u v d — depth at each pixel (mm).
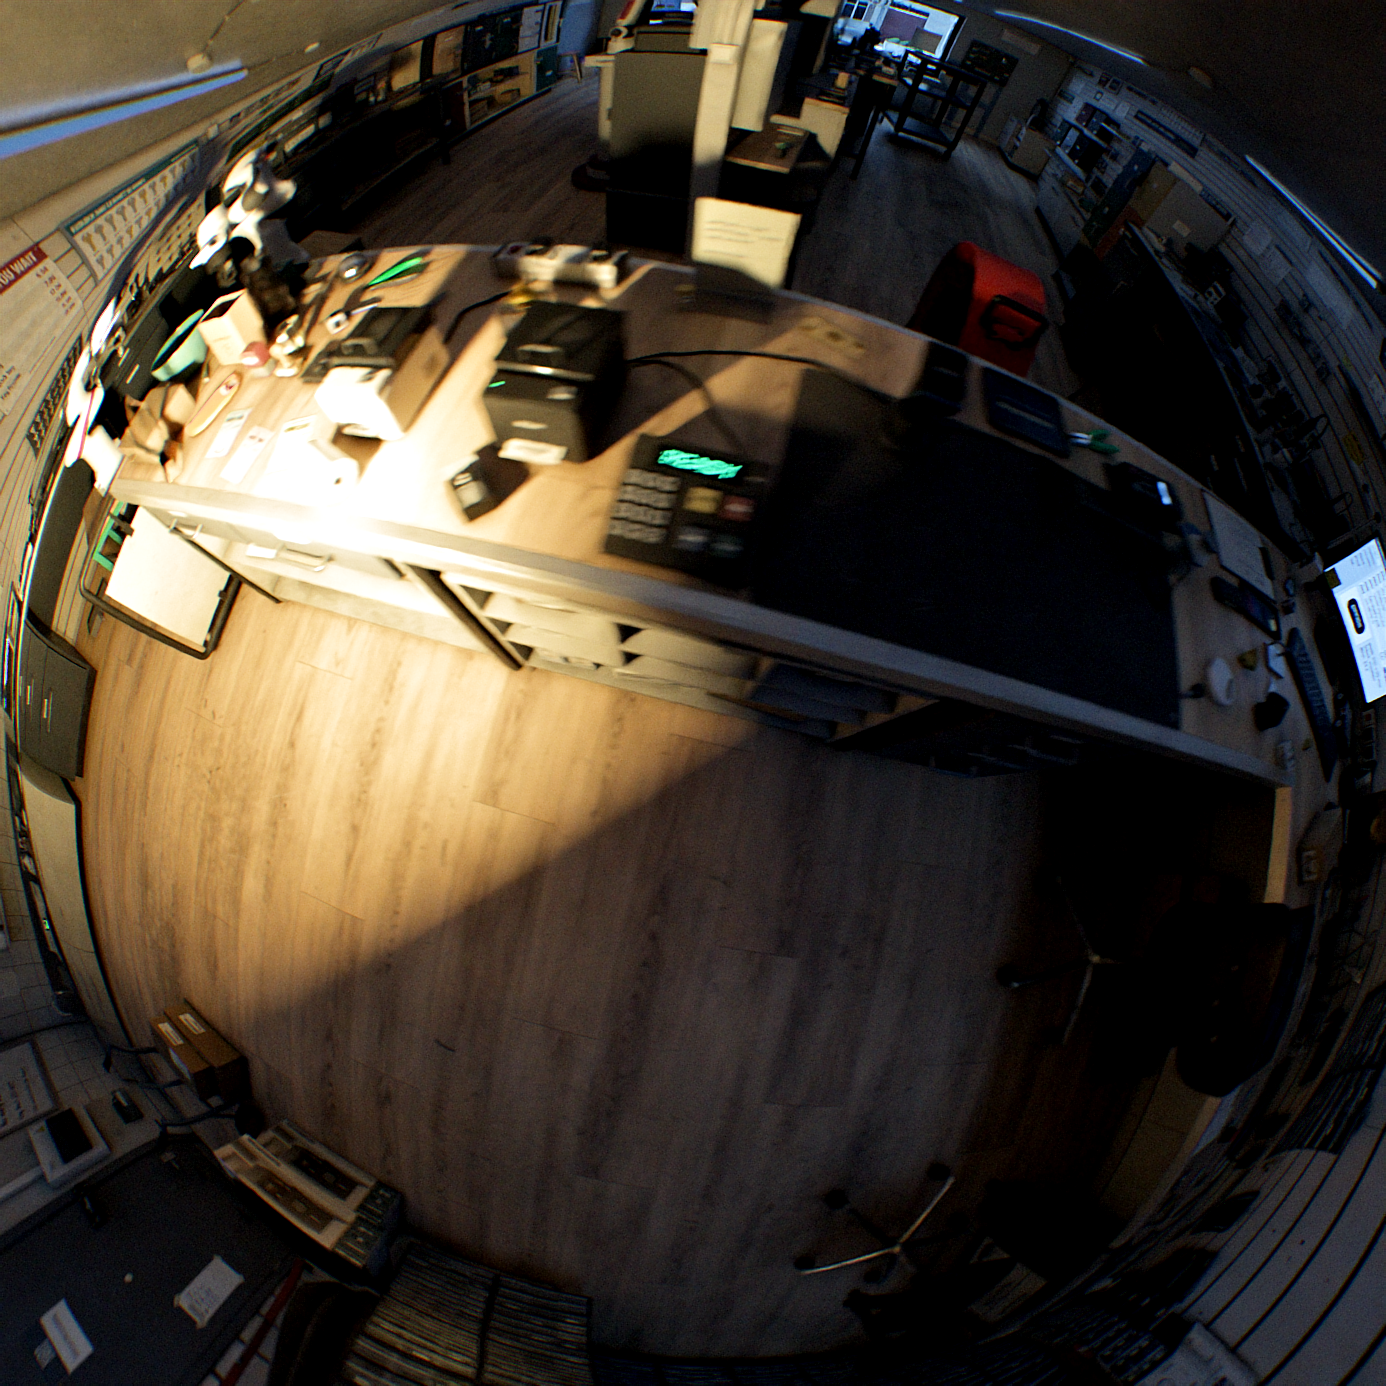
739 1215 1041
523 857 1262
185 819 1072
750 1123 1145
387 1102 988
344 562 759
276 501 583
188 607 962
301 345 645
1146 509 679
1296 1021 594
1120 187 1549
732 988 1250
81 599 1046
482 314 717
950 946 1354
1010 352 1185
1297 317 865
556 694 1385
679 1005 1218
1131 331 1791
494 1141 1018
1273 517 943
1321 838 642
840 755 1457
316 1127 879
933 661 662
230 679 1221
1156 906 1349
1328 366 773
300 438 611
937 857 1419
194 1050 674
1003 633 688
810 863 1367
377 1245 487
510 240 1862
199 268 977
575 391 562
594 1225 968
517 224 1905
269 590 1216
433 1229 834
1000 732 897
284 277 627
